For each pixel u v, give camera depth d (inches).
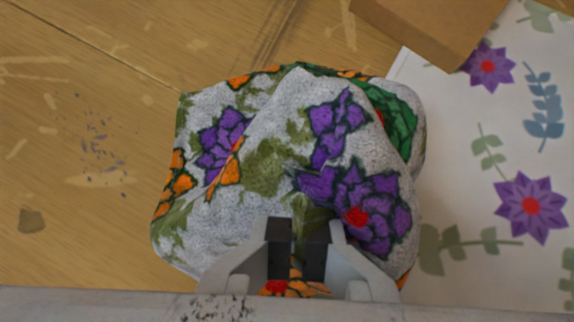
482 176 7.91
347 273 3.76
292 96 5.27
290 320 2.56
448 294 7.33
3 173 8.07
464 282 7.39
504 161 7.99
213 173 7.79
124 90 8.53
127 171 8.06
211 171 7.82
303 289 7.04
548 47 8.65
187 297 2.77
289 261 4.31
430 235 7.61
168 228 6.54
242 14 9.02
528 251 7.53
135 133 8.28
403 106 6.07
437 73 8.51
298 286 7.02
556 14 8.86
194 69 8.67
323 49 8.78
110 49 8.81
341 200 4.35
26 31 8.92
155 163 8.10
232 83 7.84
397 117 5.90
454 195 7.81
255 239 4.07
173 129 8.29
